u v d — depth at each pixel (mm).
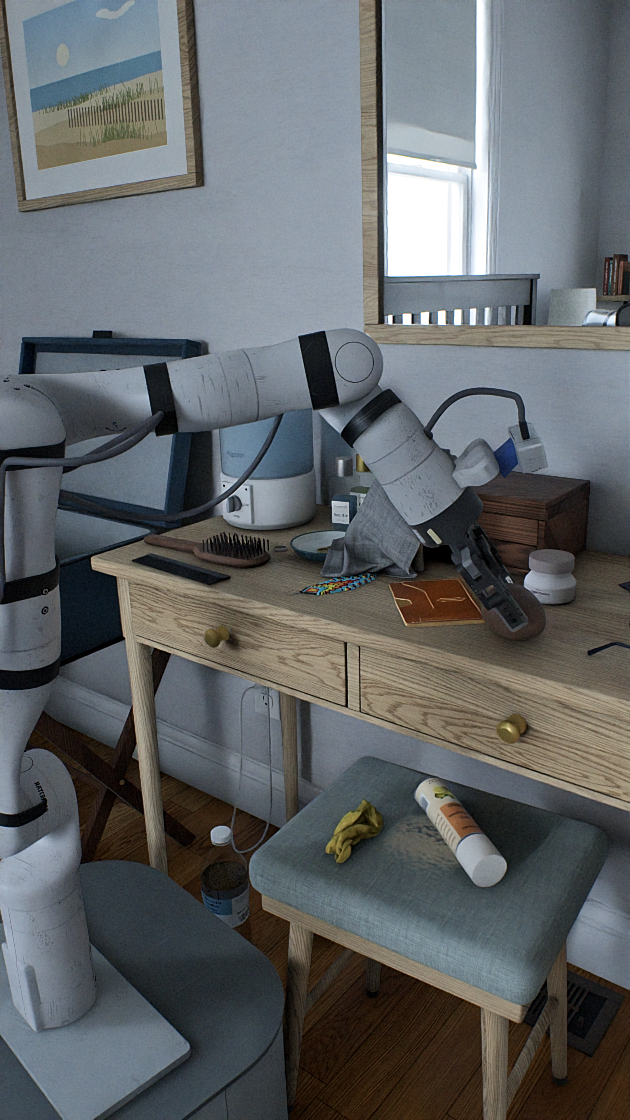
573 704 808
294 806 1705
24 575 757
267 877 1034
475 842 986
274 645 1089
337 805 1143
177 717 1982
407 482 831
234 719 1851
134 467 1676
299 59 1312
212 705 1886
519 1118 1164
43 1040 953
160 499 1630
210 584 1111
